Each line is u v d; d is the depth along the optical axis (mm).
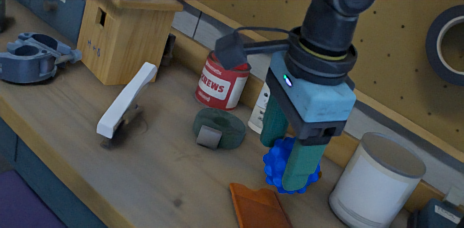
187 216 528
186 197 560
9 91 622
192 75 911
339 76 397
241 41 394
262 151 734
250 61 866
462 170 675
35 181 647
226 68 396
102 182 527
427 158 706
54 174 609
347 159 772
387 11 672
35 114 597
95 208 518
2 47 731
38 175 637
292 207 621
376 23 687
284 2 772
